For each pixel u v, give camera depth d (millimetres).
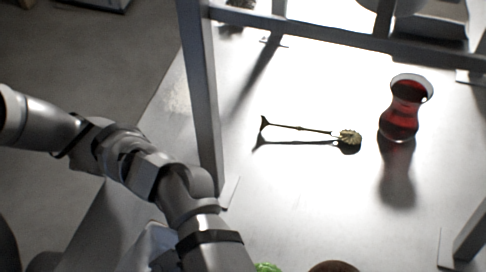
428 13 892
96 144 621
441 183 700
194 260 480
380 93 800
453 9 881
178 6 441
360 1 548
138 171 552
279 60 846
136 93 2022
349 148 737
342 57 849
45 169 1810
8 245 616
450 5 878
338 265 559
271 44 869
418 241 649
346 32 432
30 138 588
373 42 430
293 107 785
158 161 544
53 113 607
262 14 446
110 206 684
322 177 708
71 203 1726
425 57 426
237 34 885
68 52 2166
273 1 816
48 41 2208
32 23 2279
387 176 708
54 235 1656
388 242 649
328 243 649
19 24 2276
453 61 421
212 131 574
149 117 775
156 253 618
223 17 459
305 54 854
